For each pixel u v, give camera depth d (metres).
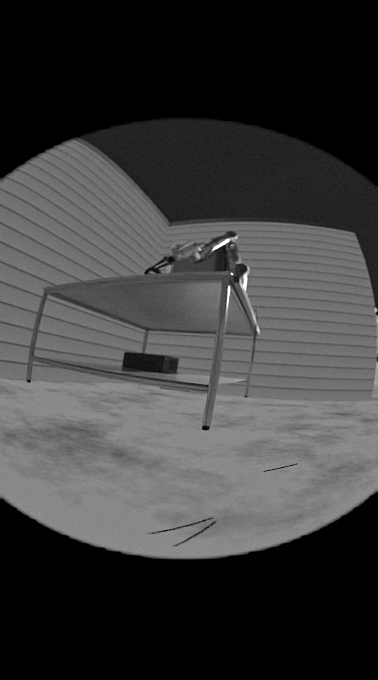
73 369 1.233
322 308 2.437
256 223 2.914
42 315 1.591
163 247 3.309
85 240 1.871
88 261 1.983
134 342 2.914
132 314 2.171
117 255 2.376
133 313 2.122
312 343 2.412
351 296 2.322
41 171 0.925
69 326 1.892
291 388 2.394
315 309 2.465
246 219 2.982
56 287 1.432
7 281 1.209
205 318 2.029
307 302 2.512
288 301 2.591
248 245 2.887
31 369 1.409
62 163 1.073
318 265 2.529
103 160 1.556
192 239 3.167
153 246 3.064
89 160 1.369
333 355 2.299
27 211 1.122
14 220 1.048
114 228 2.217
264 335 2.614
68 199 1.468
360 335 2.211
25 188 0.928
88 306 1.947
